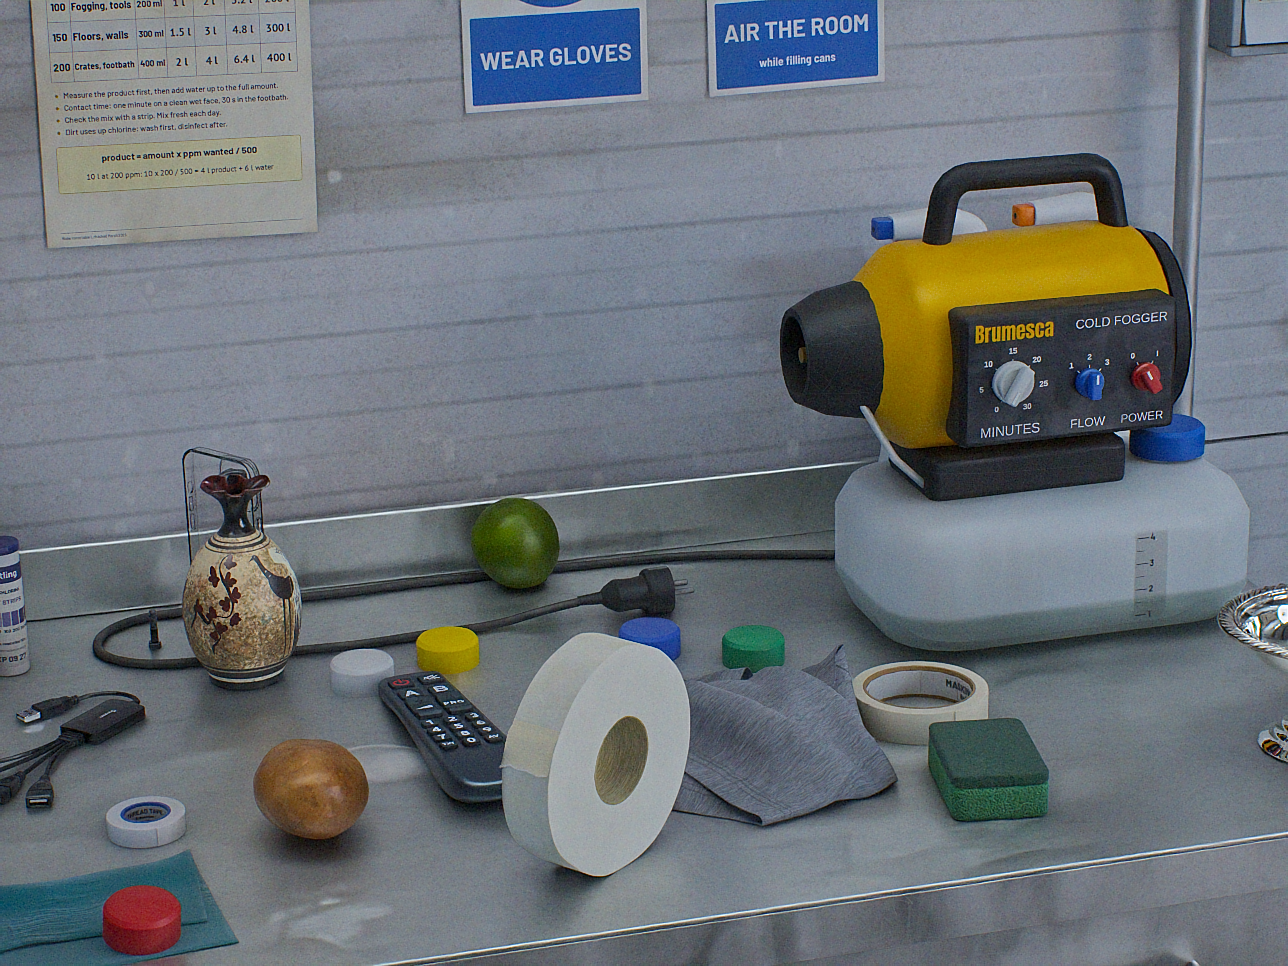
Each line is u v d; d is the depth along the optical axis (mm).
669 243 2330
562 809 1749
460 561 2332
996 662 2127
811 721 1941
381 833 1869
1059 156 2117
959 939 1813
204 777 1960
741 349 2376
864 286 2100
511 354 2323
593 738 1761
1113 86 2393
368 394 2301
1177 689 2070
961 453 2125
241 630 2074
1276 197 2465
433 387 2314
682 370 2367
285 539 2286
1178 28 2392
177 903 1728
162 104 2184
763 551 2351
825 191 2353
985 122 2372
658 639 2133
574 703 1739
